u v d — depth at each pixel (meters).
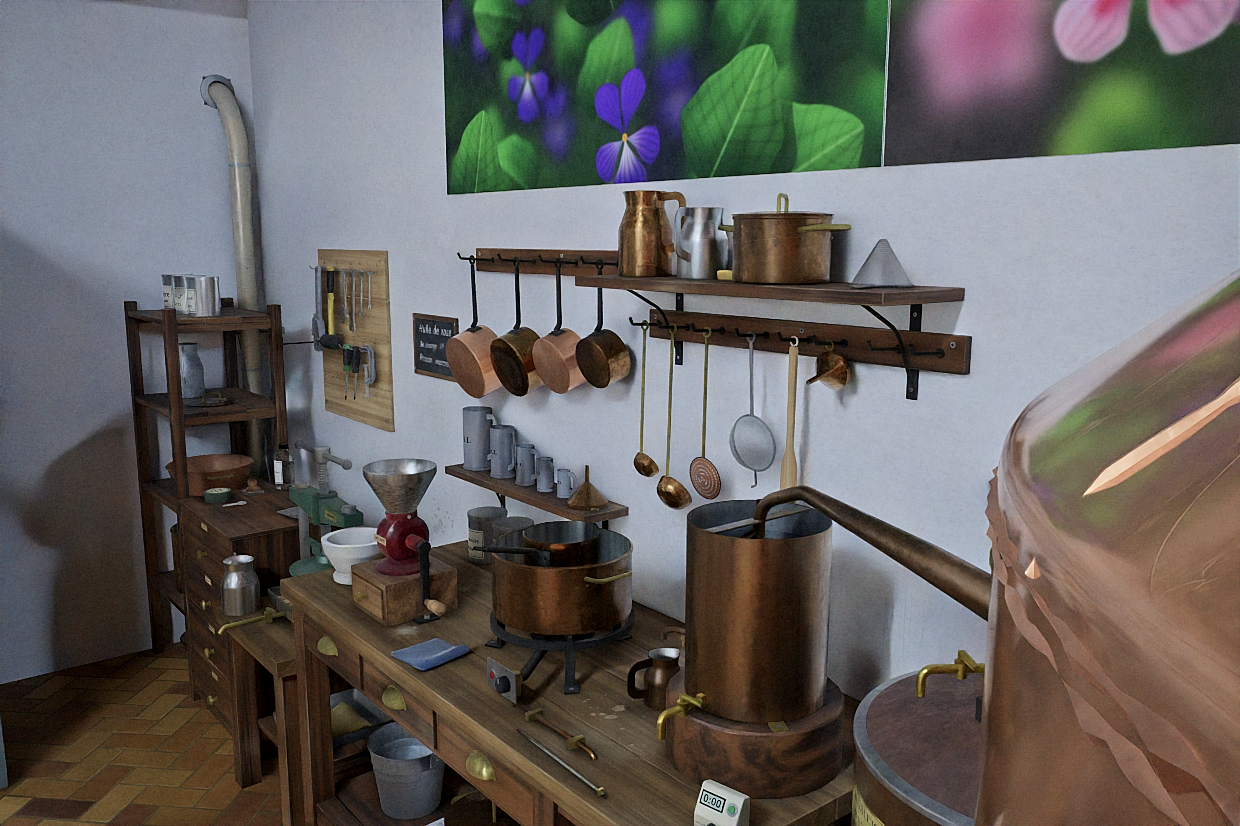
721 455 2.332
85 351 4.170
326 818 2.810
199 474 4.045
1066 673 0.234
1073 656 0.223
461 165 3.101
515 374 2.789
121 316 4.239
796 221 1.855
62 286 4.086
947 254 1.813
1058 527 0.256
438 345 3.330
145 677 4.203
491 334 2.942
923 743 1.232
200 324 3.816
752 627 1.697
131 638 4.438
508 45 2.831
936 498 1.886
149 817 3.193
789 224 1.856
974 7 1.717
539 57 2.721
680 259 2.130
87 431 4.216
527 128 2.801
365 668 2.459
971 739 1.213
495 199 2.977
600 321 2.502
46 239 4.028
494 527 2.829
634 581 2.643
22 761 3.531
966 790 1.146
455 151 3.120
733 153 2.195
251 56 4.409
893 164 1.877
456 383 3.279
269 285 4.532
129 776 3.433
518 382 2.795
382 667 2.309
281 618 3.208
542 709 1.999
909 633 1.967
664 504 2.513
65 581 4.239
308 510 3.228
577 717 2.003
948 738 1.224
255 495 3.870
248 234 4.407
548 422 2.881
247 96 4.440
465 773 2.098
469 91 3.019
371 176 3.607
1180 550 0.207
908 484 1.932
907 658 1.977
